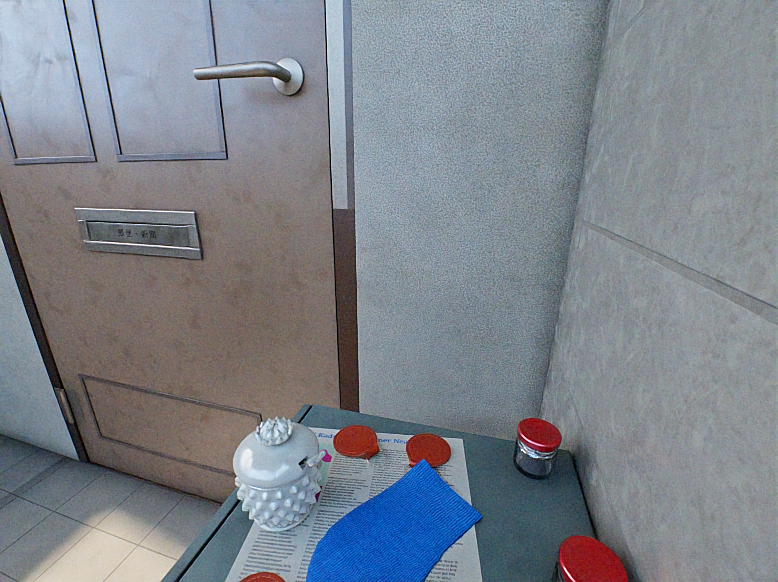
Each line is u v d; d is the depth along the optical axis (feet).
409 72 1.699
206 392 2.819
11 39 2.273
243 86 1.955
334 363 2.385
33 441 3.859
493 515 1.094
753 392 0.517
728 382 0.573
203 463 3.128
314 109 1.892
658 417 0.779
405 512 1.091
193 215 2.291
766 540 0.461
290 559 0.957
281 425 1.025
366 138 1.851
